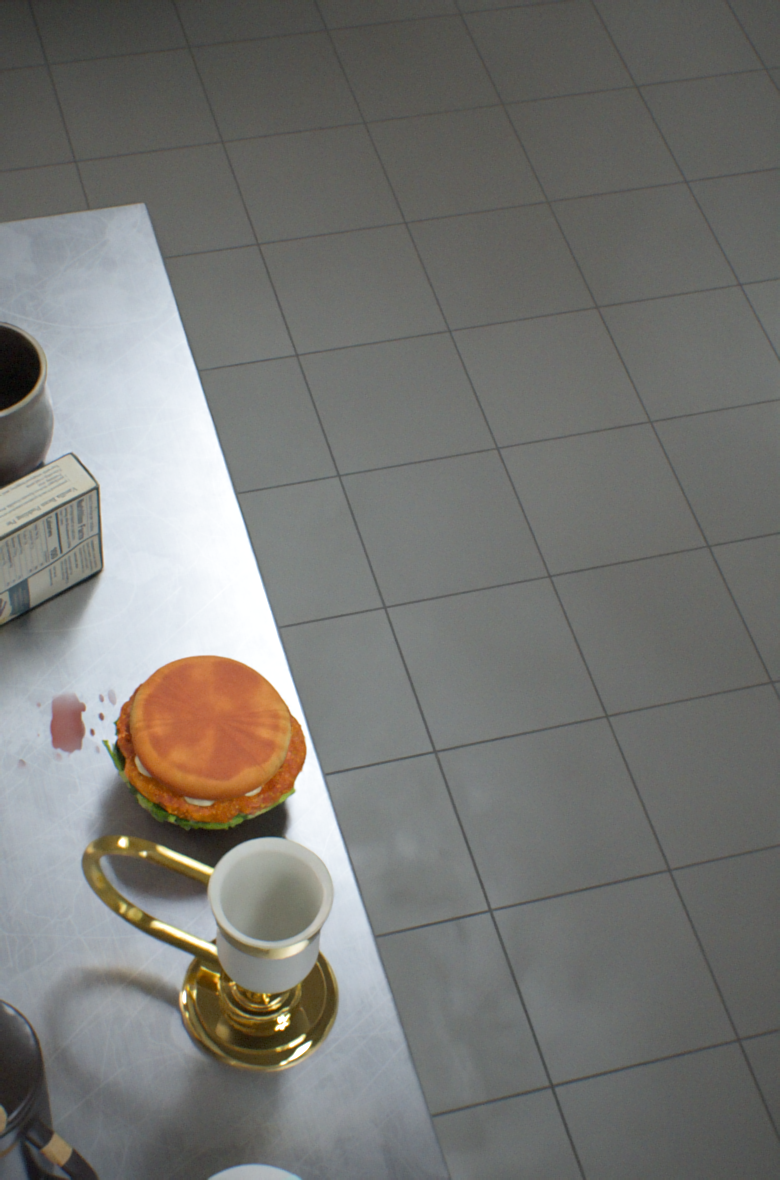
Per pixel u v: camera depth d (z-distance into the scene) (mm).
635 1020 2165
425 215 2846
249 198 2838
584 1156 2074
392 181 2880
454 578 2485
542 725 2372
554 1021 2157
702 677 2428
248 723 1257
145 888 1259
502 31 3088
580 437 2632
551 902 2239
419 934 2204
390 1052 1209
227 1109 1181
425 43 3058
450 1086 2106
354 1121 1183
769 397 2698
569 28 3105
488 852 2269
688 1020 2170
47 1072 1185
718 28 3133
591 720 2381
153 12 3051
